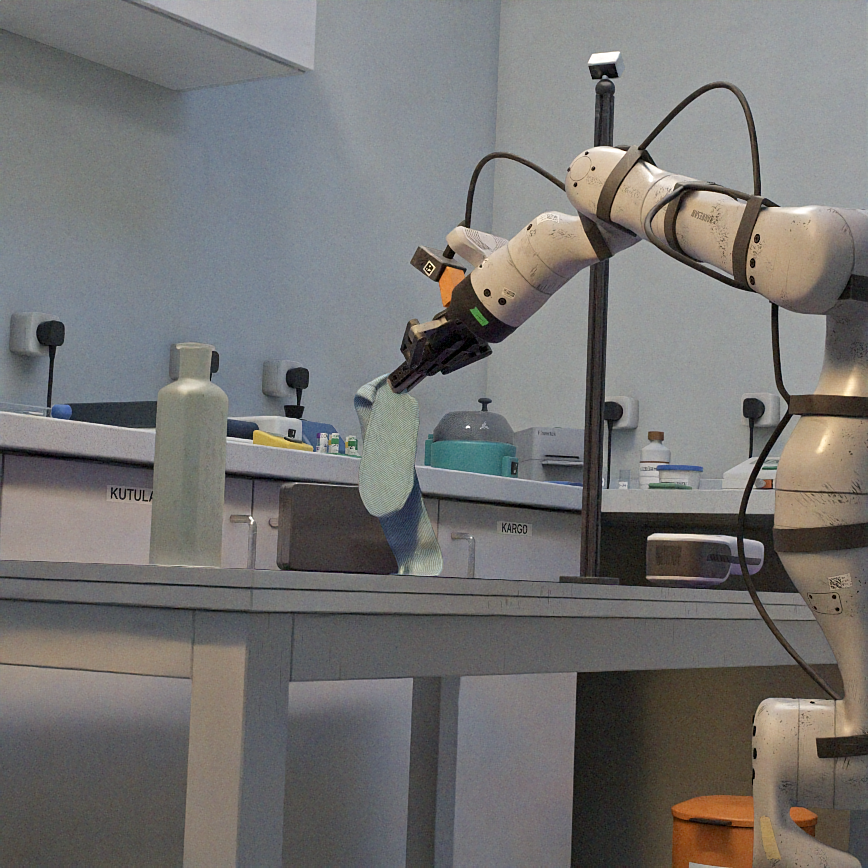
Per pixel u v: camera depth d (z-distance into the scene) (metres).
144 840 2.345
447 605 1.460
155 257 3.305
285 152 3.613
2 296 3.006
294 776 2.595
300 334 3.646
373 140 3.855
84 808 2.258
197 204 3.399
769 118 3.877
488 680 3.013
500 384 4.184
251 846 1.277
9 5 2.883
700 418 3.905
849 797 1.578
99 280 3.189
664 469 3.463
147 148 3.291
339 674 1.361
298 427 3.131
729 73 3.936
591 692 3.991
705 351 3.911
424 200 4.007
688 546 1.995
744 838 3.170
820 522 1.569
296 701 2.601
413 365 1.966
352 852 2.705
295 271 3.635
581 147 4.121
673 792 3.866
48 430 2.174
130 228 3.253
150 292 3.293
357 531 2.221
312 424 3.284
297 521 2.182
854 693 1.576
